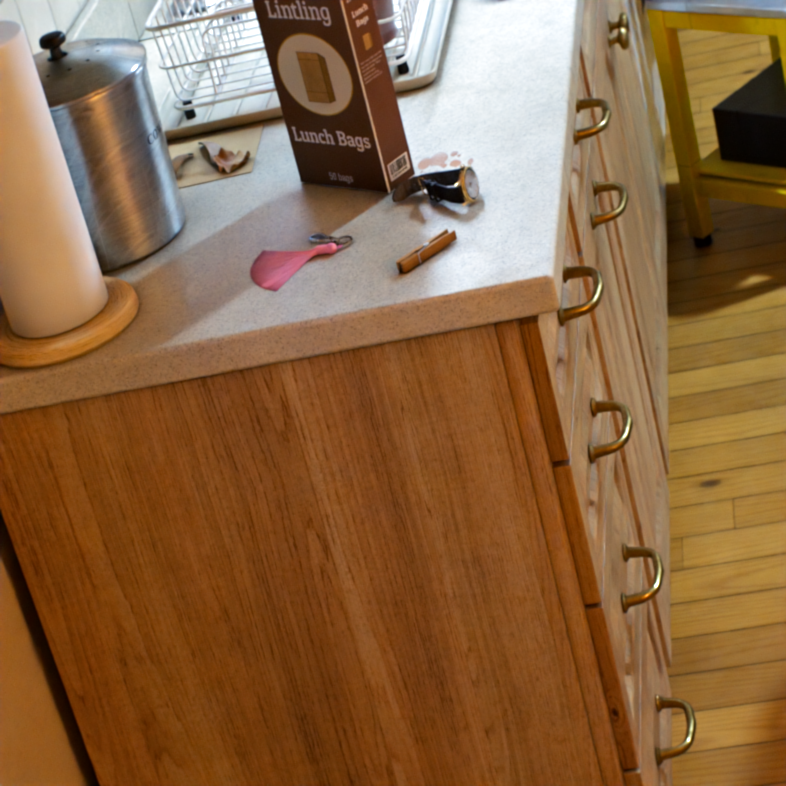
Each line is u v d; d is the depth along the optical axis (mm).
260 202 2372
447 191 2215
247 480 2191
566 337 2312
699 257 4090
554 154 2276
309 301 2124
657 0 3909
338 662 2281
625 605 2419
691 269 4056
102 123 2246
